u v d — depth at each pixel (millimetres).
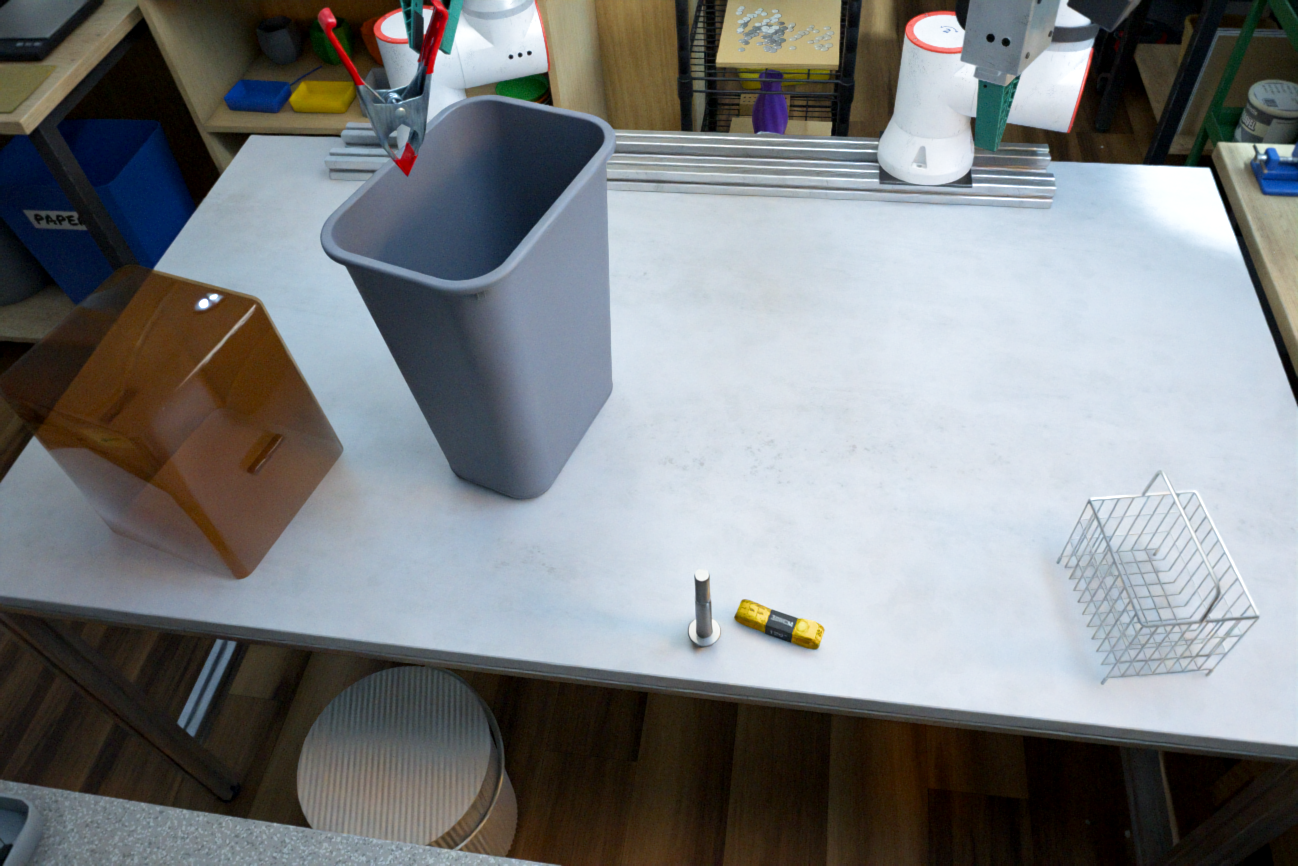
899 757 1765
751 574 1094
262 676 1957
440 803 1435
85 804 942
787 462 1194
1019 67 865
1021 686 986
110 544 1180
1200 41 2227
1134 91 3114
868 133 3052
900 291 1379
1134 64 2985
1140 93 3105
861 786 1736
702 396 1274
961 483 1156
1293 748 931
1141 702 966
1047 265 1395
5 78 1821
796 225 1491
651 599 1081
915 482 1161
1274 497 1112
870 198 1514
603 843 1701
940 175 1448
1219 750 982
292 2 2271
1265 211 1478
